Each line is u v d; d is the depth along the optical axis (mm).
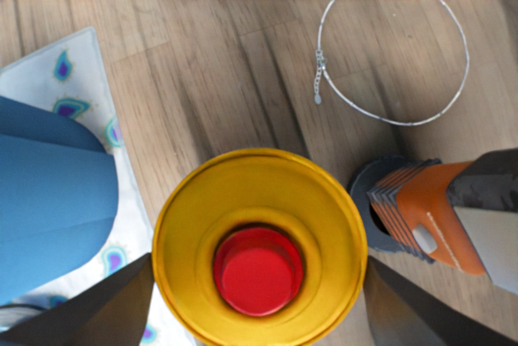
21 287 170
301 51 278
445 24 277
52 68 278
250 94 277
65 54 279
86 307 86
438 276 273
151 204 276
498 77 276
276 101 277
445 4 275
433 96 276
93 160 234
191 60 278
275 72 277
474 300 272
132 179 275
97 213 235
